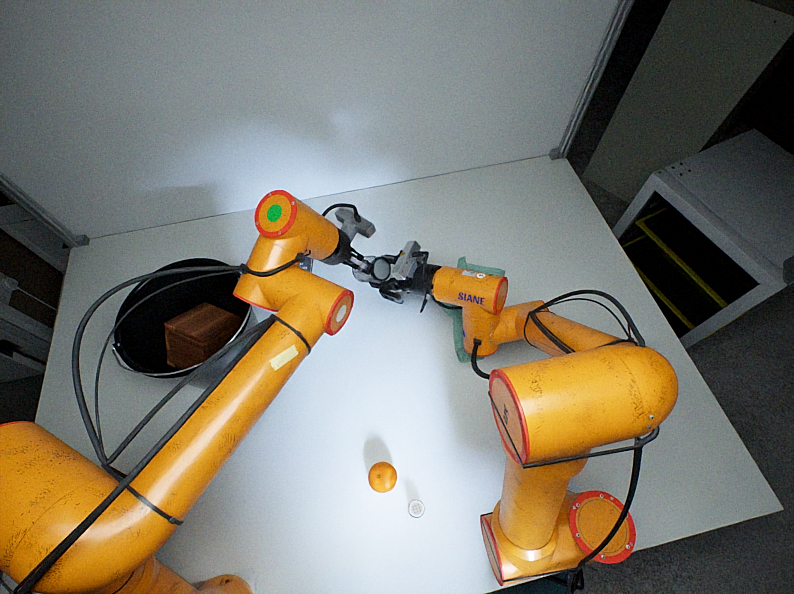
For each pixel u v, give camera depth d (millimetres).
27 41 856
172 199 1292
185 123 1086
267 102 1087
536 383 461
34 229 1590
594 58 1191
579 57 1179
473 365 758
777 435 1690
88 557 398
